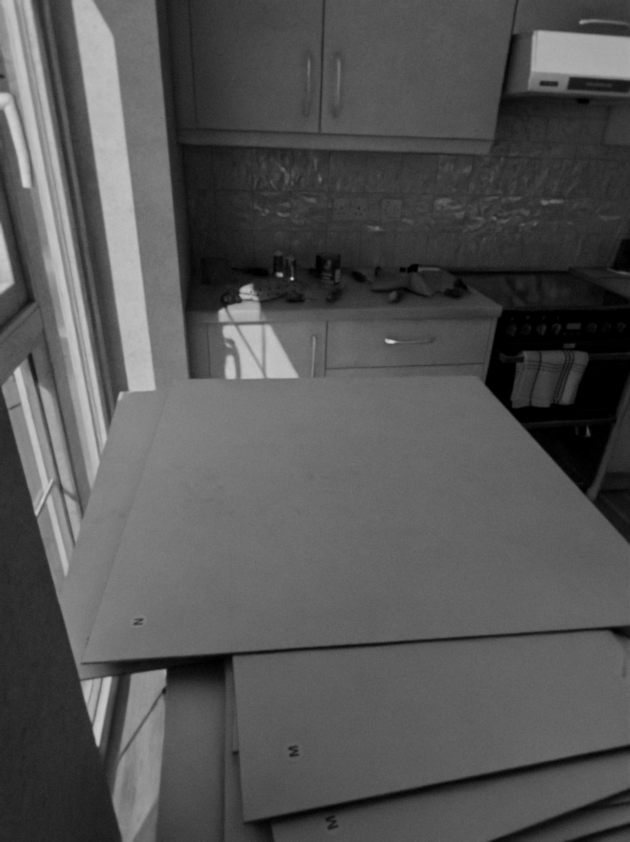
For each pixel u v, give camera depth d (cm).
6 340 88.2
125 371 164.9
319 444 78.4
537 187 229.7
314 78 170.5
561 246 244.1
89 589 55.2
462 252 237.6
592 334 202.9
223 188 209.4
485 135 187.1
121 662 47.8
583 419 221.3
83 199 141.0
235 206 213.2
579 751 40.5
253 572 55.3
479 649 48.3
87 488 132.6
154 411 90.0
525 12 171.7
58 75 125.1
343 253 229.1
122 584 53.2
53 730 35.4
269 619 50.0
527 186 228.8
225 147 203.1
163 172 141.3
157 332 160.9
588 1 173.3
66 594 54.5
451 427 84.4
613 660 47.7
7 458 30.3
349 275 220.8
